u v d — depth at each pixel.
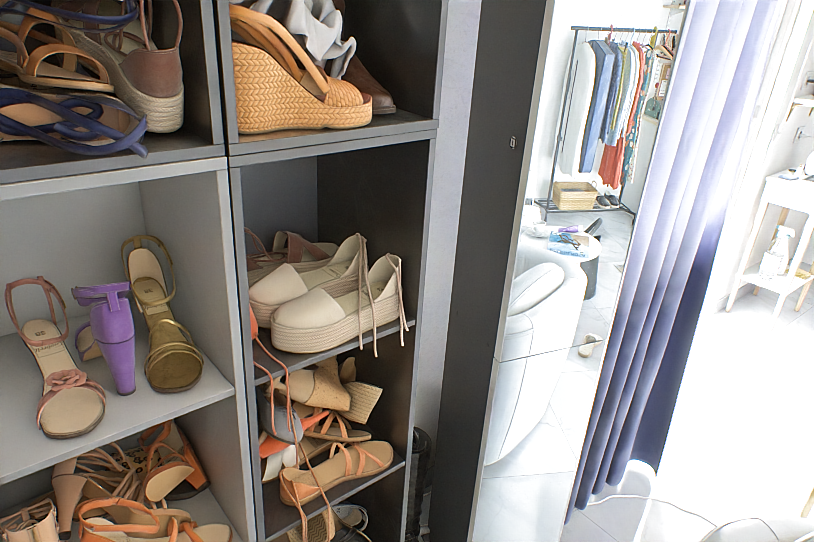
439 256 1.691
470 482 1.549
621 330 1.651
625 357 1.760
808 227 2.986
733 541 1.146
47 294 0.885
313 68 0.789
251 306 1.012
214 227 0.784
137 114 0.717
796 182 2.996
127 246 1.041
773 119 2.900
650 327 1.800
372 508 1.413
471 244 1.378
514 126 1.158
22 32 0.672
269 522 1.085
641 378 1.938
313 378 1.147
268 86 0.760
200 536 1.037
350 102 0.824
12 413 0.806
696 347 3.051
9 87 0.669
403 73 0.951
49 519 0.838
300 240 1.161
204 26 0.662
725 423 2.521
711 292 3.343
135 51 0.666
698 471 2.258
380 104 0.908
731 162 1.737
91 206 0.978
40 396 0.840
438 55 0.883
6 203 0.901
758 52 1.517
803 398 2.714
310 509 1.116
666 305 1.817
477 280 1.374
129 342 0.810
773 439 2.449
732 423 2.524
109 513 1.014
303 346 0.960
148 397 0.851
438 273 1.717
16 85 0.802
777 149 3.064
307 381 1.124
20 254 0.939
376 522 1.414
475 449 1.497
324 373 1.218
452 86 1.479
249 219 1.175
